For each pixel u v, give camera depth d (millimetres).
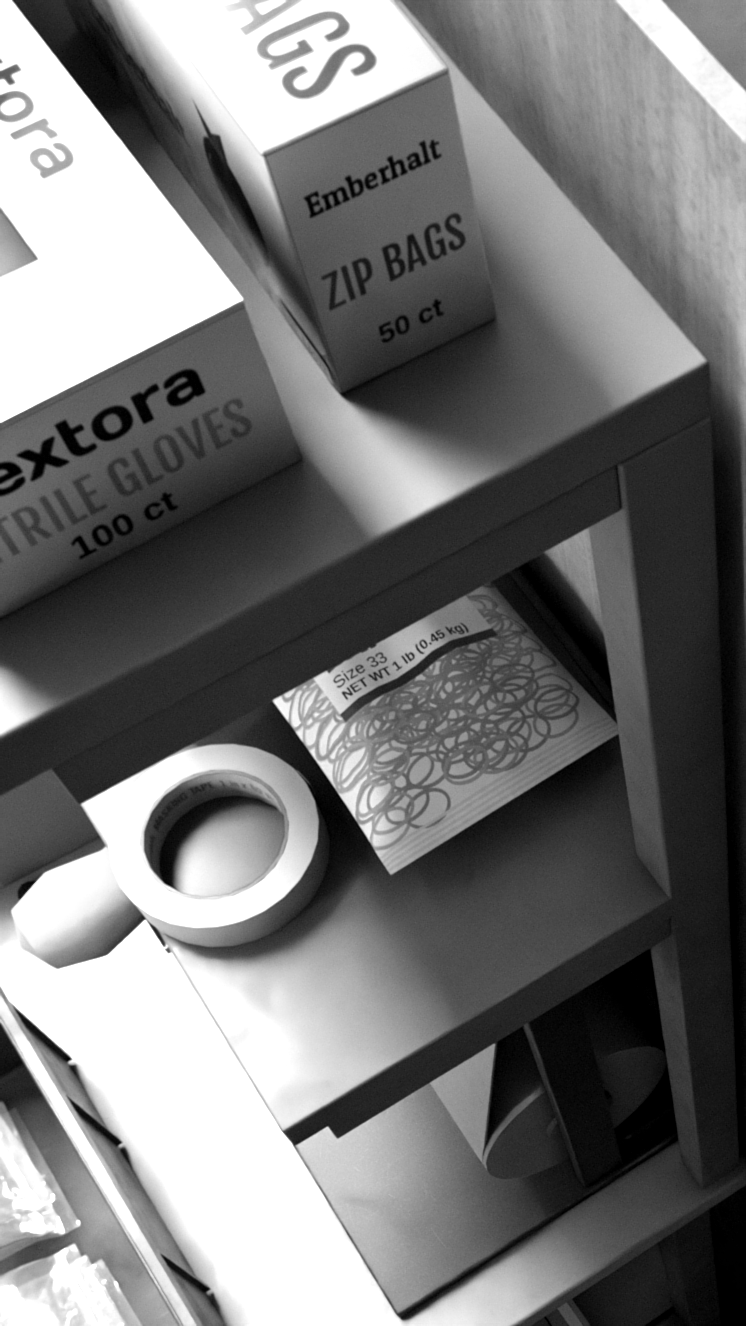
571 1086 1182
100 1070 1452
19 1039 1279
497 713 872
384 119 477
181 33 481
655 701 711
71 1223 1398
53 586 521
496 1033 899
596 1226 1398
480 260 537
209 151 522
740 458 610
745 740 790
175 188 583
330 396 550
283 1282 1383
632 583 633
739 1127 1387
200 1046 1460
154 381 483
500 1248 1380
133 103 592
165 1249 1321
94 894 1003
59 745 521
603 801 906
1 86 509
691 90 492
